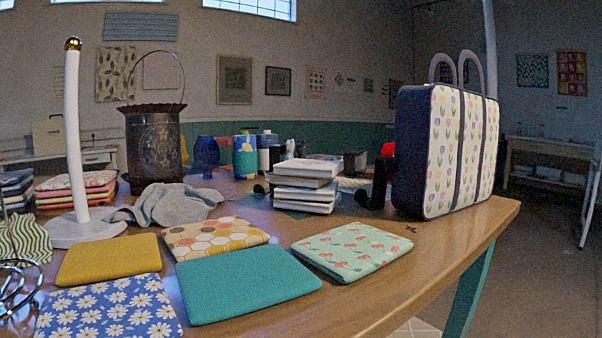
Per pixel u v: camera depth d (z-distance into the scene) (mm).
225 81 3297
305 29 3846
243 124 3564
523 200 3082
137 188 576
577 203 2793
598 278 1118
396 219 466
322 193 478
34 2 1650
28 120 1953
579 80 2827
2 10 1397
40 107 2020
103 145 2562
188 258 297
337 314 226
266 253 316
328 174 462
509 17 3608
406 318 243
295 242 350
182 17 2793
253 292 236
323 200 481
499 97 4153
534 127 3681
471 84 4581
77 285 220
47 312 154
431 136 414
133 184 571
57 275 212
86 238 309
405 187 470
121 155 2711
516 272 1442
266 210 514
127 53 2493
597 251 1452
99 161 2053
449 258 316
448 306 1230
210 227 387
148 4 2505
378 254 311
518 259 1602
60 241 286
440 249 344
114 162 2161
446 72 4972
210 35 3057
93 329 154
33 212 410
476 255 354
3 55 1584
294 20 3742
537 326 923
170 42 2788
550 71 3242
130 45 2515
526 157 3878
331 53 4216
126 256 279
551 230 2021
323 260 300
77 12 2025
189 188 526
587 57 2614
